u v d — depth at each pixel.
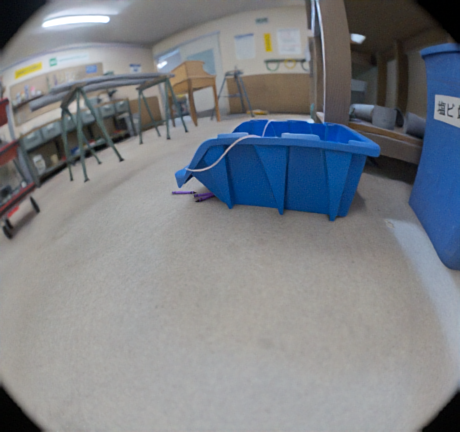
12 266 0.301
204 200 0.493
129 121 2.983
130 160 1.110
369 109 0.515
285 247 0.321
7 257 0.342
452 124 0.128
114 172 0.928
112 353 0.170
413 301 0.168
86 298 0.247
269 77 2.734
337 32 0.259
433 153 0.228
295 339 0.185
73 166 1.862
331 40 0.288
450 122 0.133
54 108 1.576
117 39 1.876
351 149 0.247
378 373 0.110
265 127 0.512
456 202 0.158
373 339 0.152
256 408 0.118
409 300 0.172
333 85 0.385
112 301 0.247
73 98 0.709
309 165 0.316
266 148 0.310
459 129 0.110
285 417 0.103
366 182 0.502
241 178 0.394
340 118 0.442
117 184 0.727
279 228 0.366
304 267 0.278
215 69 2.946
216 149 0.345
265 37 2.177
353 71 1.061
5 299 0.183
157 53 2.981
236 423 0.104
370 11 0.212
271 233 0.356
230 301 0.245
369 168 0.605
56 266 0.314
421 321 0.135
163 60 4.821
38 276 0.280
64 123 0.867
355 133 0.310
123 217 0.472
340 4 0.176
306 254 0.300
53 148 1.845
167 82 1.336
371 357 0.133
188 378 0.154
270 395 0.130
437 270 0.186
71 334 0.179
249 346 0.186
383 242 0.285
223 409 0.120
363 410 0.078
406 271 0.216
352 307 0.201
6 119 0.342
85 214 0.529
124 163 1.073
